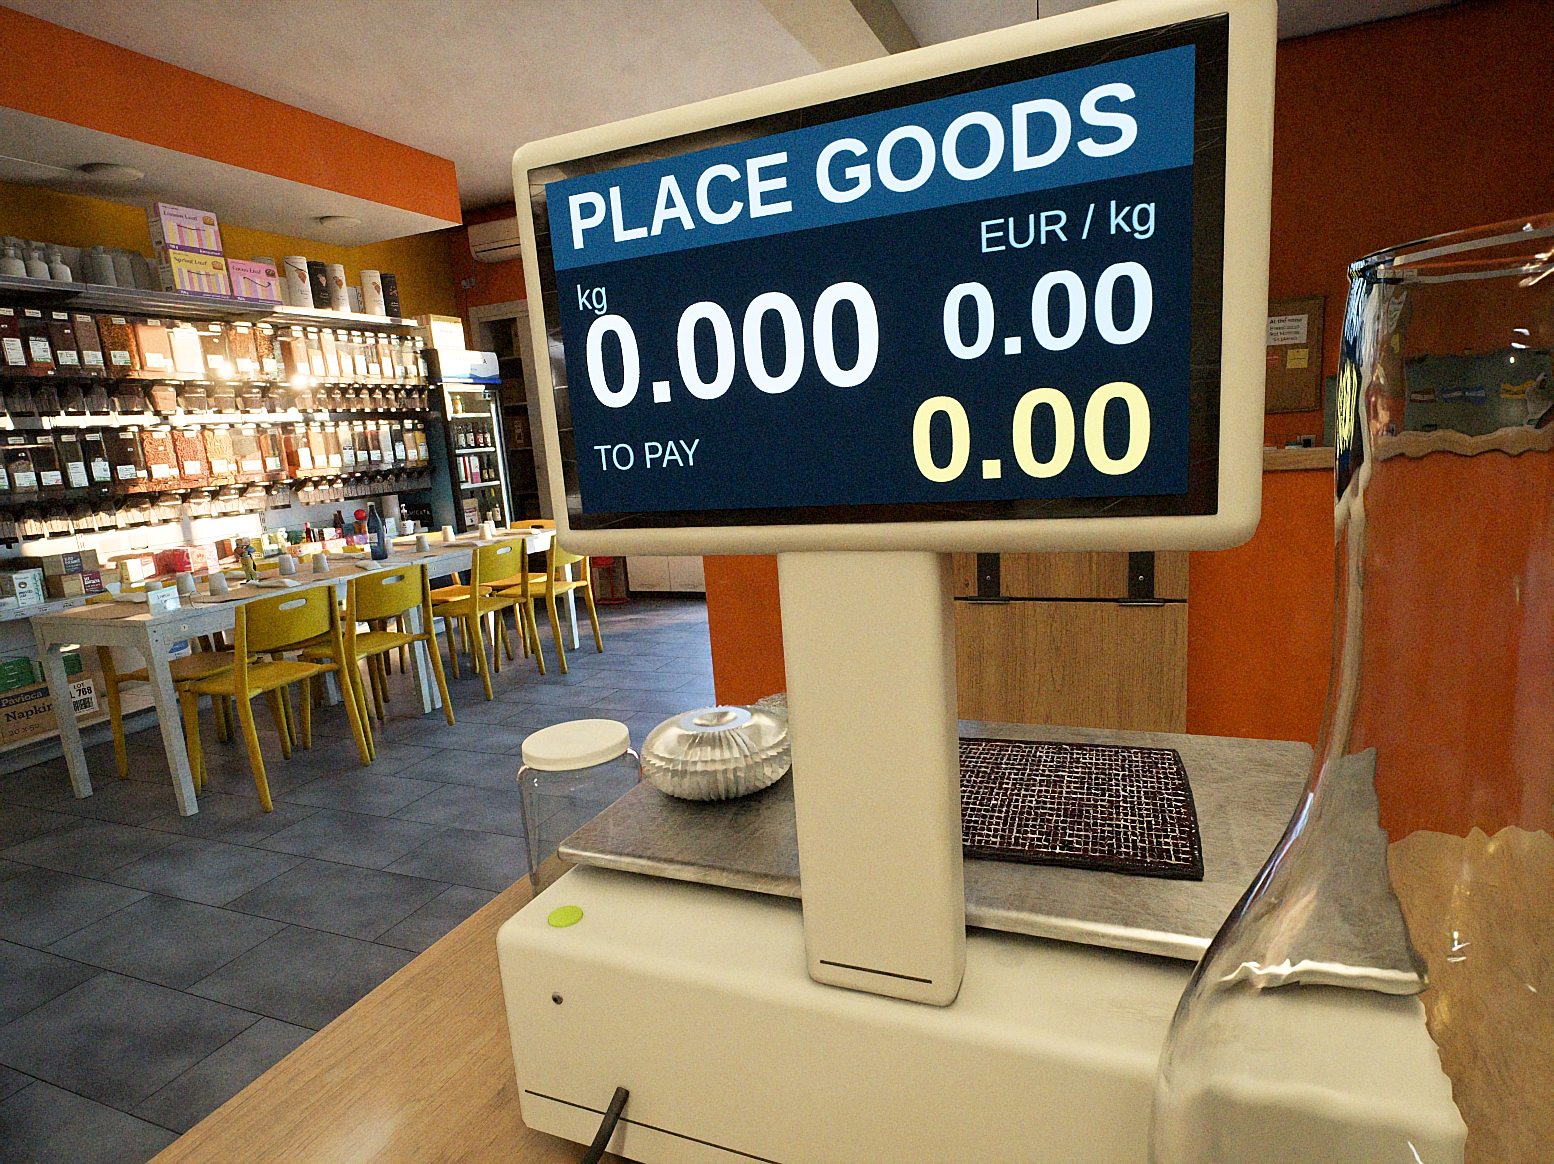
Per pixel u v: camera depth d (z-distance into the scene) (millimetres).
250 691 3130
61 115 3500
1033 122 242
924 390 269
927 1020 318
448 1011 524
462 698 4420
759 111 273
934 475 273
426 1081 467
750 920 387
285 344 4967
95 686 4119
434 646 3927
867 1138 337
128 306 4465
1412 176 4426
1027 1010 316
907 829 308
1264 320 237
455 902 2428
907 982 320
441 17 3647
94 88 3609
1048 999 321
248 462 4790
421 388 5758
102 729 4098
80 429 4037
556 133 5107
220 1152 428
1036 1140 309
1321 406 4778
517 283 6609
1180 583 1565
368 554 4527
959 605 1731
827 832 321
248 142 4227
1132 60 230
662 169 287
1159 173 233
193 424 4920
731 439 298
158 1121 1689
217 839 2951
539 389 327
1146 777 453
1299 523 1526
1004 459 264
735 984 348
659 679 4508
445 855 2715
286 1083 473
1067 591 1643
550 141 305
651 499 315
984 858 391
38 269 3964
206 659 3708
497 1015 517
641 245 296
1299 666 1572
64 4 3339
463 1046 492
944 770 301
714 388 296
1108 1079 293
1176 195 233
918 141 255
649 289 298
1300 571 1541
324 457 5232
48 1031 1988
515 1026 401
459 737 3822
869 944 323
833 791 316
